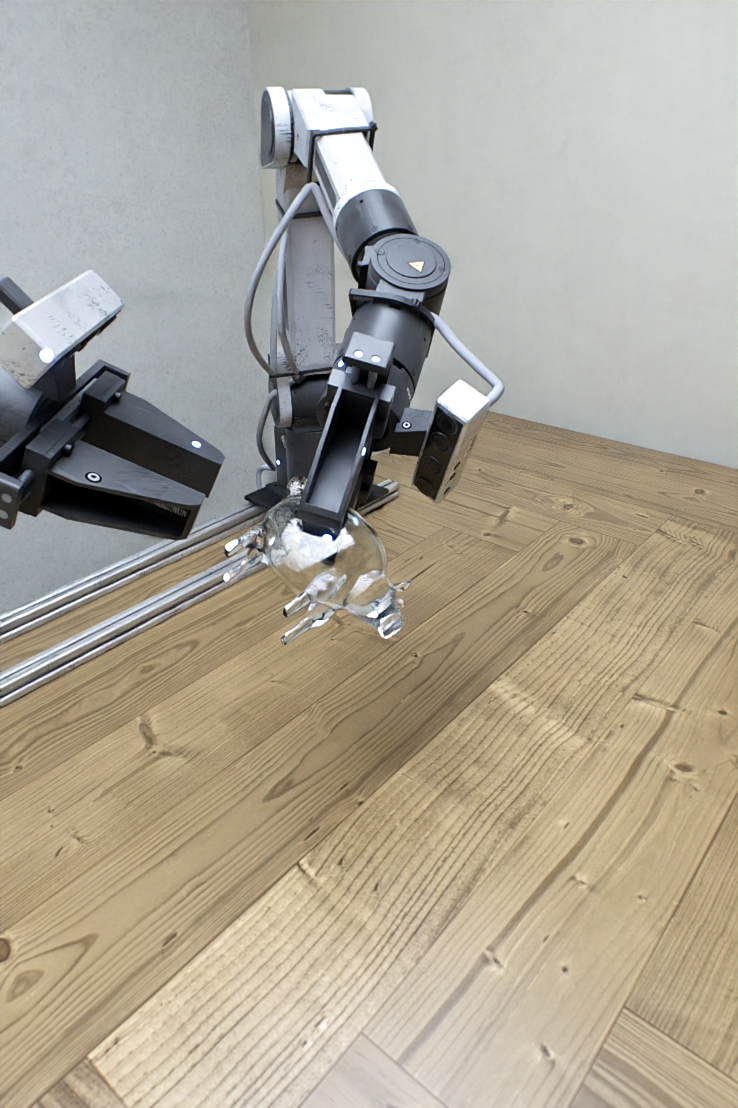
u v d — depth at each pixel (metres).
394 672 0.652
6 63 1.090
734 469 1.038
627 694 0.622
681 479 1.010
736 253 0.987
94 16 1.162
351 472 0.407
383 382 0.435
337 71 1.283
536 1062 0.373
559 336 1.201
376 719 0.600
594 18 0.990
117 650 0.686
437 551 0.843
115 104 1.231
